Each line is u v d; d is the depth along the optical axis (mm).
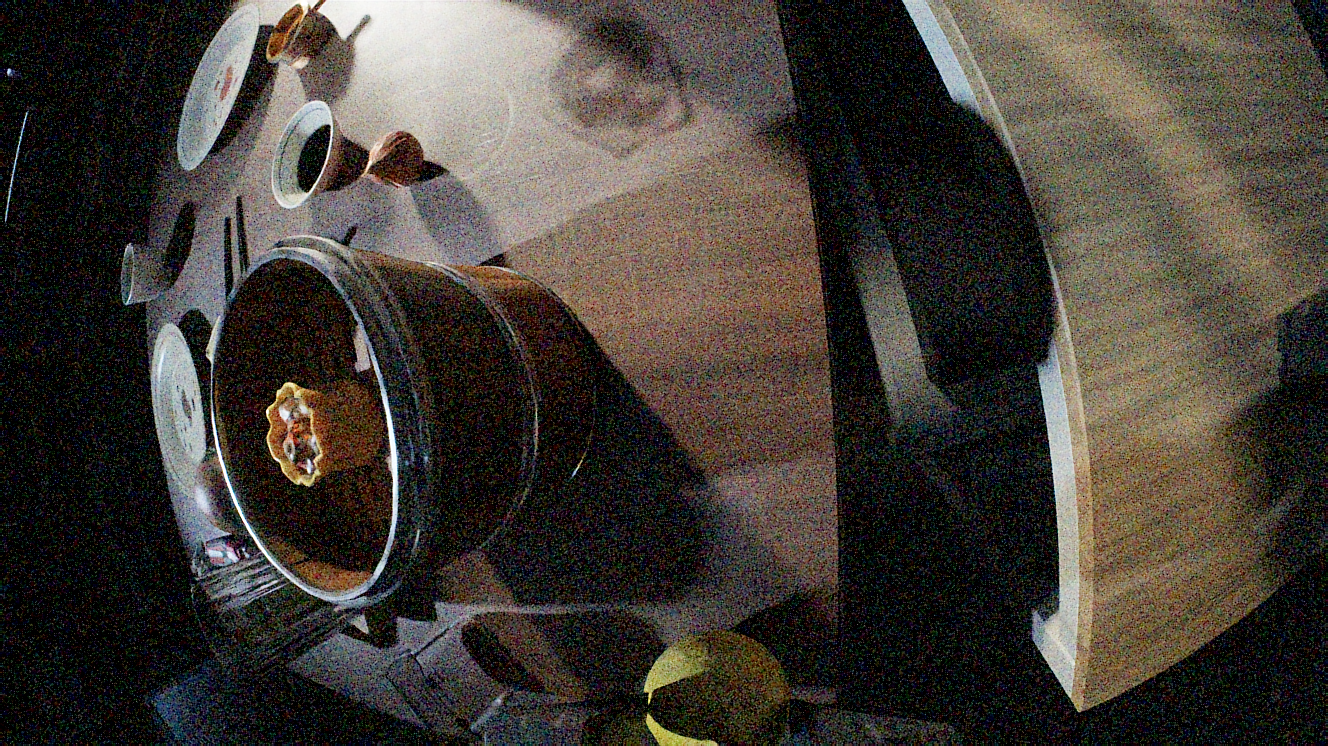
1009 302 609
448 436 130
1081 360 179
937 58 210
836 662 216
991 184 213
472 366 146
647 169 213
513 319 181
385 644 294
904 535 922
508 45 223
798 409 209
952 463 882
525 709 113
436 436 124
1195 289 156
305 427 136
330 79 257
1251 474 149
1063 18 156
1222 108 131
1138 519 175
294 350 173
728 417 217
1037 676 862
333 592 133
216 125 297
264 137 280
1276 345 138
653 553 232
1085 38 155
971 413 730
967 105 203
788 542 216
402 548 124
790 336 207
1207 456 160
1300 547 130
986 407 722
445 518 134
